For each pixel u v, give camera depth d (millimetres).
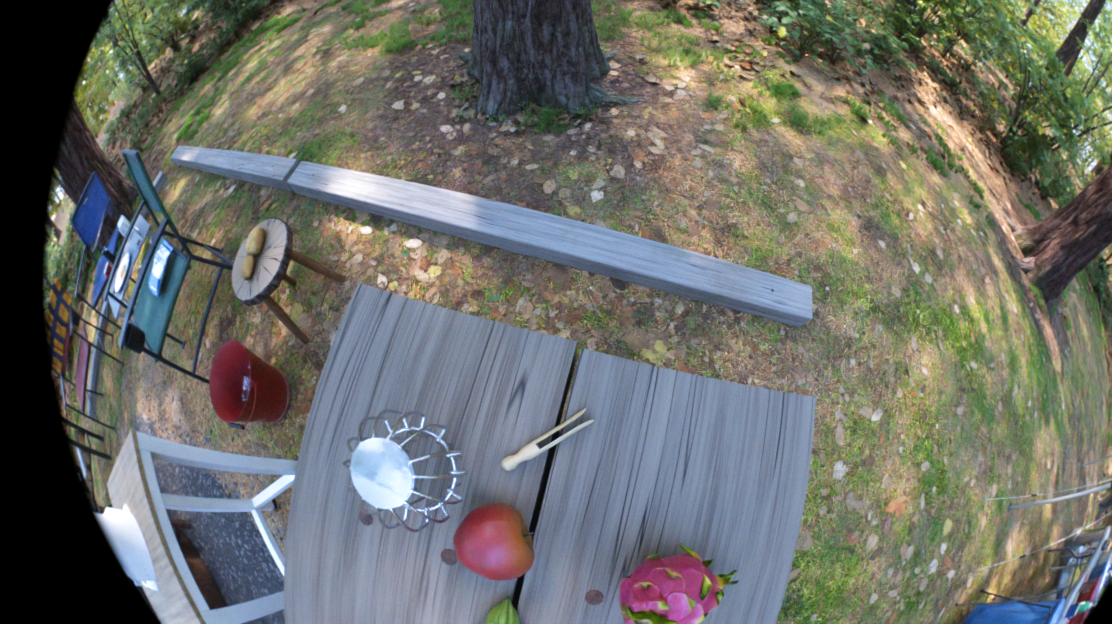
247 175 1173
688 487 299
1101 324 2008
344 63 1740
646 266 1190
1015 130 2674
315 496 230
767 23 2366
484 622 211
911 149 1993
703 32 2245
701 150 1603
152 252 401
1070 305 1868
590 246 1198
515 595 252
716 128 1696
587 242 1203
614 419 321
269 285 707
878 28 2664
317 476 241
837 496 976
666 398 336
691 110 1737
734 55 2090
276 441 787
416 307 342
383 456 178
